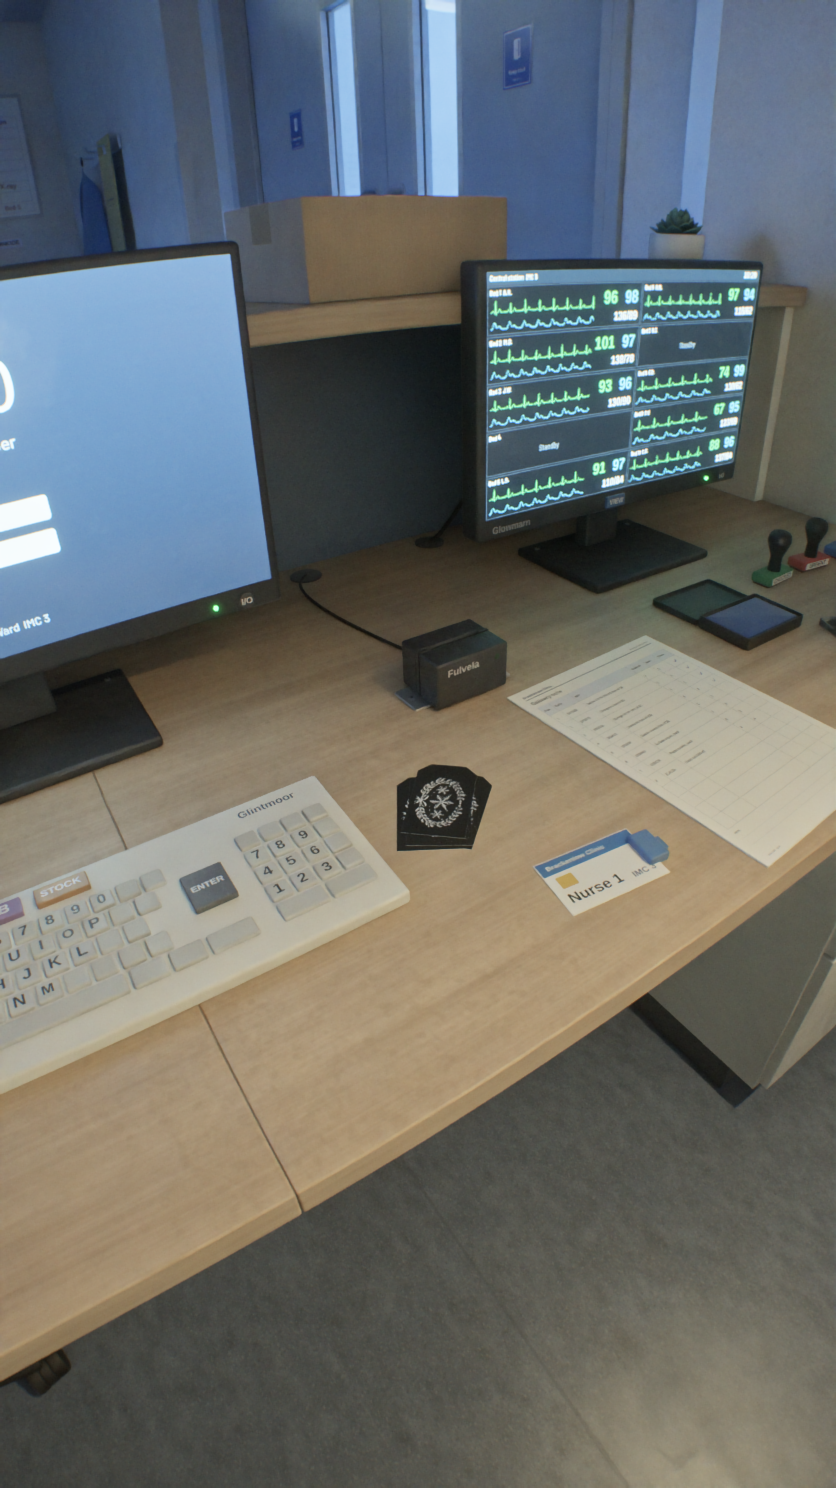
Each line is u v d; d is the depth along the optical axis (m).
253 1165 0.369
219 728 0.711
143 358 0.582
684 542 1.037
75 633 0.661
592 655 0.801
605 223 1.332
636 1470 0.726
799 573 0.971
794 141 0.954
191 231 2.778
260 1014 0.449
